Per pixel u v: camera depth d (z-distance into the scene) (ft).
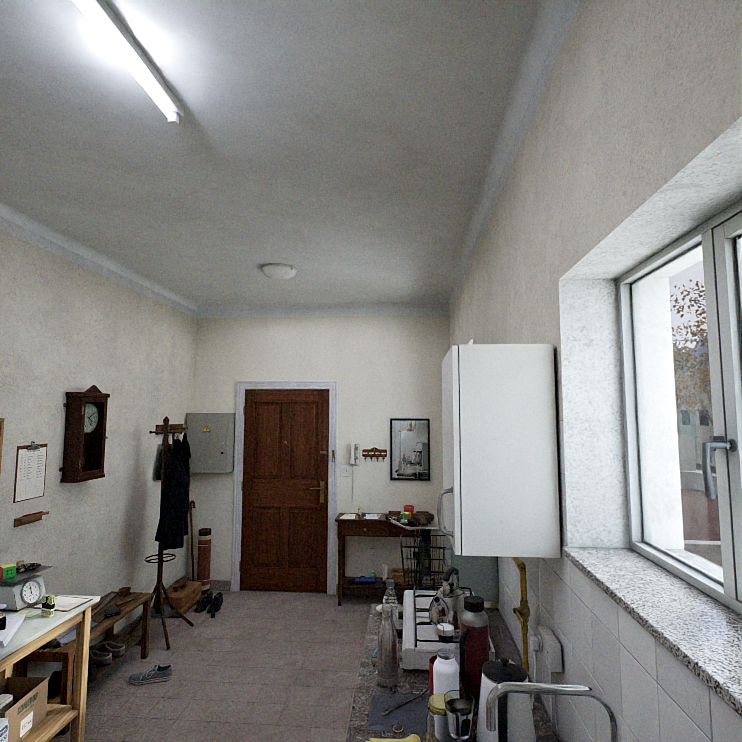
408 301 15.958
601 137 3.430
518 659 5.808
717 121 2.149
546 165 4.787
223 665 11.082
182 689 10.116
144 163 7.174
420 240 10.338
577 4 3.897
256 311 16.561
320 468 15.888
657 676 2.697
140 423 13.156
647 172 2.777
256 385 16.275
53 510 9.918
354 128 6.282
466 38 4.772
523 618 5.230
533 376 4.455
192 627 13.045
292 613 13.971
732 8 2.046
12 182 7.774
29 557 9.285
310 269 12.435
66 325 10.324
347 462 15.828
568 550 4.067
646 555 3.861
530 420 4.420
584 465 4.251
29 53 4.983
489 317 8.177
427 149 6.778
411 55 5.000
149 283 13.569
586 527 4.202
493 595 7.440
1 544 8.648
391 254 11.251
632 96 2.956
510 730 3.982
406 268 12.333
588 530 4.198
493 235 7.756
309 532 15.742
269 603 14.705
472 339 10.500
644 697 2.846
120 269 12.217
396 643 5.281
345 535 14.692
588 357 4.335
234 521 15.903
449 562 7.845
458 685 4.396
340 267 12.260
